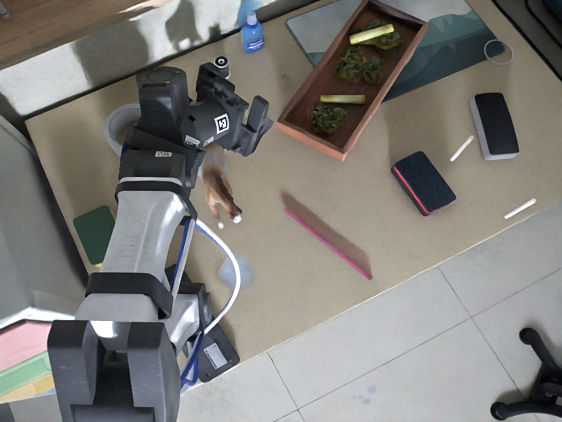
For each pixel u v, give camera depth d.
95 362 0.416
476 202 0.870
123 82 0.958
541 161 0.895
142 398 0.404
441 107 0.933
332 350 1.495
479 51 0.970
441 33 0.985
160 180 0.520
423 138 0.912
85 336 0.393
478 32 0.985
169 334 0.533
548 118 0.924
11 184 0.750
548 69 0.959
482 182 0.883
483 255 1.585
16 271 0.599
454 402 1.441
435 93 0.943
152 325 0.396
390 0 1.013
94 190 0.885
